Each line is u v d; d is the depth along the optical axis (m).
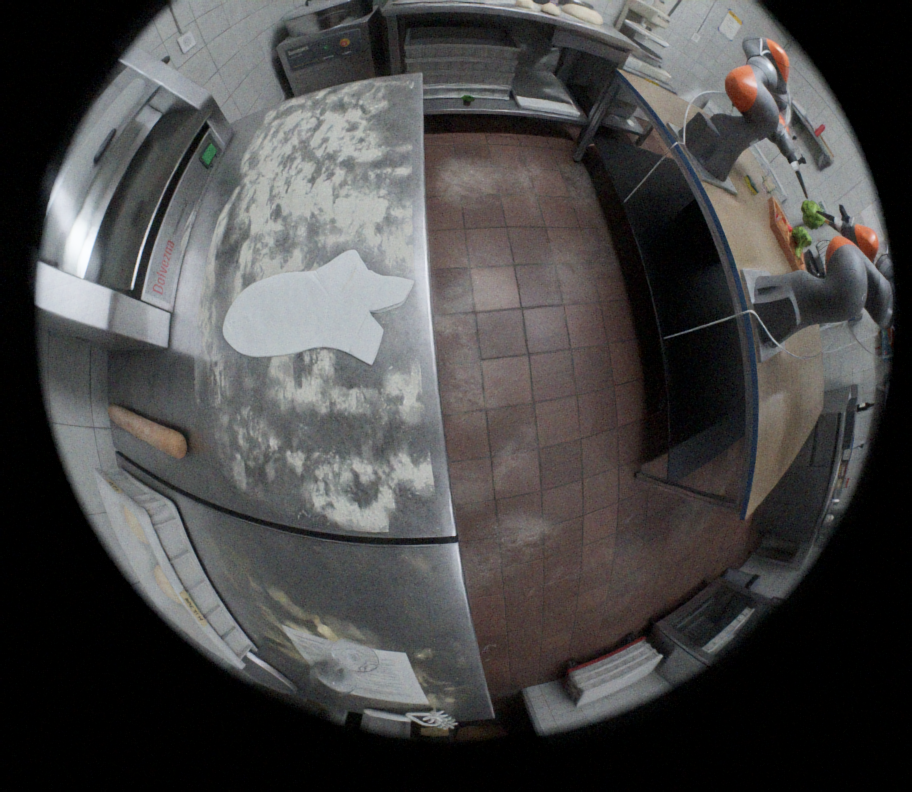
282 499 0.218
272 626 0.131
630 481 1.027
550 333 1.185
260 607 0.144
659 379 1.167
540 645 0.692
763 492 0.351
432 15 0.964
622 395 1.135
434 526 0.229
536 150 1.470
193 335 0.252
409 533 0.224
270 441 0.235
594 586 0.846
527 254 1.273
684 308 1.025
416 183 0.326
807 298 0.290
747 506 0.344
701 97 1.271
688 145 0.609
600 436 1.082
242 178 0.319
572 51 1.192
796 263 0.565
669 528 0.942
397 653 0.153
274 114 0.365
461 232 1.276
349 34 0.709
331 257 0.294
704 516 0.950
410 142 0.346
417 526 0.228
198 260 0.279
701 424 0.891
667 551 0.894
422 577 0.208
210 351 0.251
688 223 1.154
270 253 0.290
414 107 0.371
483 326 1.171
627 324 1.227
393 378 0.266
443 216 1.291
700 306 1.039
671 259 1.086
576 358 1.165
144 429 0.168
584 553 0.916
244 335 0.256
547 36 0.789
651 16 0.573
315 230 0.301
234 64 0.466
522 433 1.070
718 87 1.053
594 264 1.292
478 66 1.055
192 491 0.191
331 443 0.244
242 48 0.453
